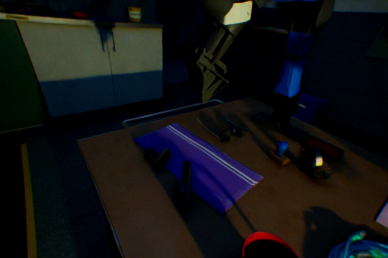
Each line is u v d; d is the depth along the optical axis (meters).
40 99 1.822
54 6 1.951
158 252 0.380
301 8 0.579
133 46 2.061
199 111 0.874
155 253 0.379
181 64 4.291
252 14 2.861
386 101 2.013
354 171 0.626
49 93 1.837
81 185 1.416
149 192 0.489
